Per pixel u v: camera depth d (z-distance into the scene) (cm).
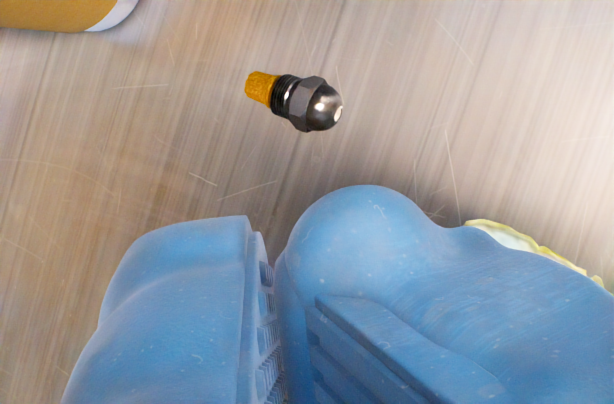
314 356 9.3
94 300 31.4
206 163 29.2
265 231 28.2
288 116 26.4
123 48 30.9
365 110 26.6
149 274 9.6
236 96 28.7
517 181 24.5
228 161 28.8
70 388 7.9
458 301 8.1
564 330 7.5
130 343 7.7
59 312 32.2
